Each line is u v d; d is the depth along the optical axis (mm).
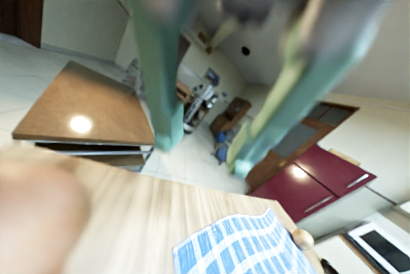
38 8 1115
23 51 1085
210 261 110
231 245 141
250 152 69
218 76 3835
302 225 1445
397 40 882
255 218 229
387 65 1057
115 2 1949
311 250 277
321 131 1751
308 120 1988
